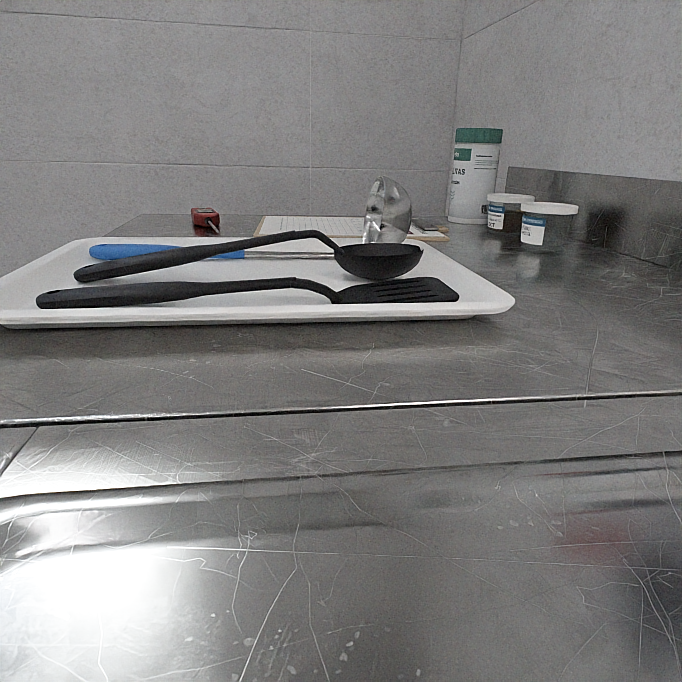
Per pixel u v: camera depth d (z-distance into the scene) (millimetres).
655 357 349
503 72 1084
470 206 937
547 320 419
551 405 279
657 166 668
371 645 140
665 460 222
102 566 164
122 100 1242
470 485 202
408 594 157
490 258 654
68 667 132
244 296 444
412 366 323
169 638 141
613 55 745
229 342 353
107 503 186
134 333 365
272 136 1321
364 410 275
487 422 259
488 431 251
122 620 146
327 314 365
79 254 544
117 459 220
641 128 694
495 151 910
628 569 169
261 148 1327
